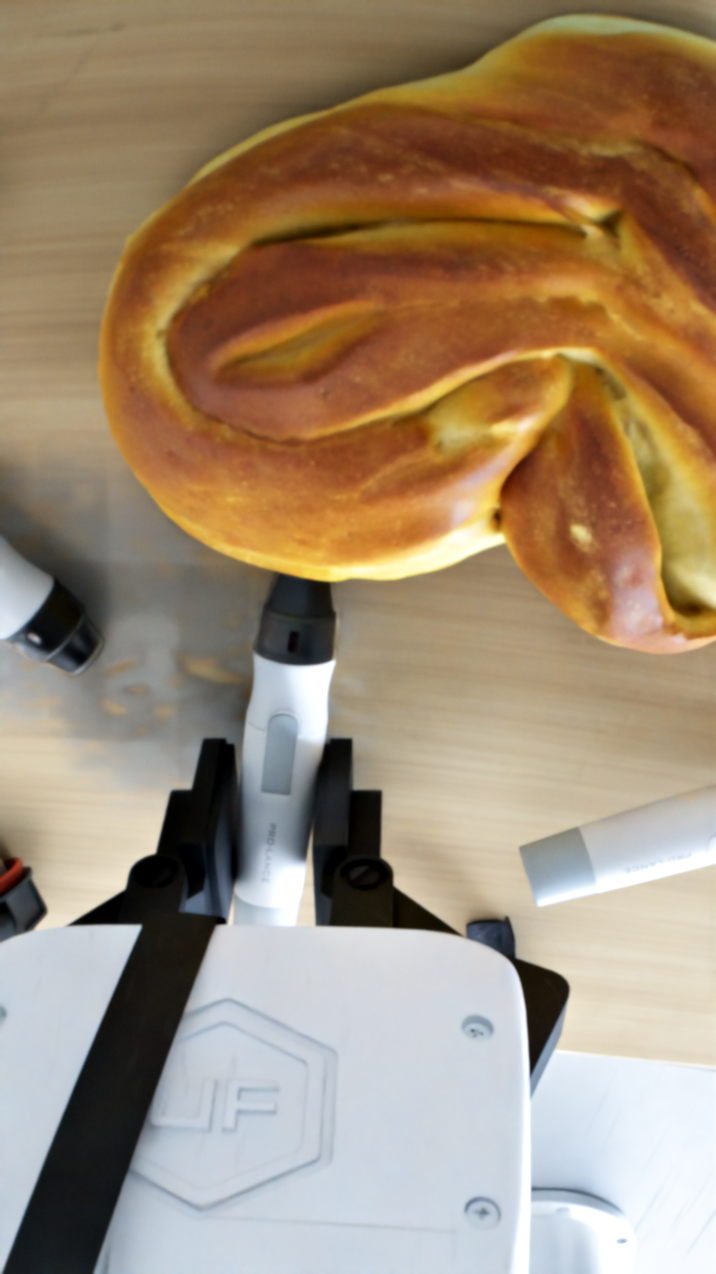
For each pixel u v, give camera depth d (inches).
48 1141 7.06
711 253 5.53
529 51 4.90
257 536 7.56
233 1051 7.52
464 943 8.11
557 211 5.48
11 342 7.76
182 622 9.84
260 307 6.06
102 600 9.67
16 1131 7.12
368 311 6.03
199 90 6.03
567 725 10.45
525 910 12.16
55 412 8.29
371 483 6.88
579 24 5.09
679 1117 26.14
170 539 9.22
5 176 6.53
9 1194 6.83
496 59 5.09
